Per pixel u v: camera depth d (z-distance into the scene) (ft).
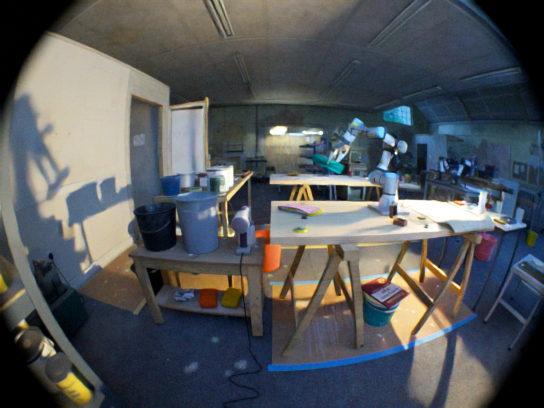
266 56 11.757
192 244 3.461
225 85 17.892
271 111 27.728
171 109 10.708
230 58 11.741
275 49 10.651
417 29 5.277
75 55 2.742
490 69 4.753
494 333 2.115
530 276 1.570
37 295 0.575
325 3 5.383
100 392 0.826
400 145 3.454
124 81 5.904
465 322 2.960
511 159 10.966
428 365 2.339
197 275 6.002
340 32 7.772
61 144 3.488
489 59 4.006
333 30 7.700
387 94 17.290
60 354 0.727
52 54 1.797
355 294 2.854
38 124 2.349
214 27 7.406
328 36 8.448
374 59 10.278
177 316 4.172
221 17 6.357
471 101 14.340
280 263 6.874
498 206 3.551
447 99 18.446
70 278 3.891
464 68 6.522
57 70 2.310
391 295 3.689
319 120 28.023
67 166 3.916
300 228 2.819
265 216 11.961
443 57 6.668
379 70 11.908
